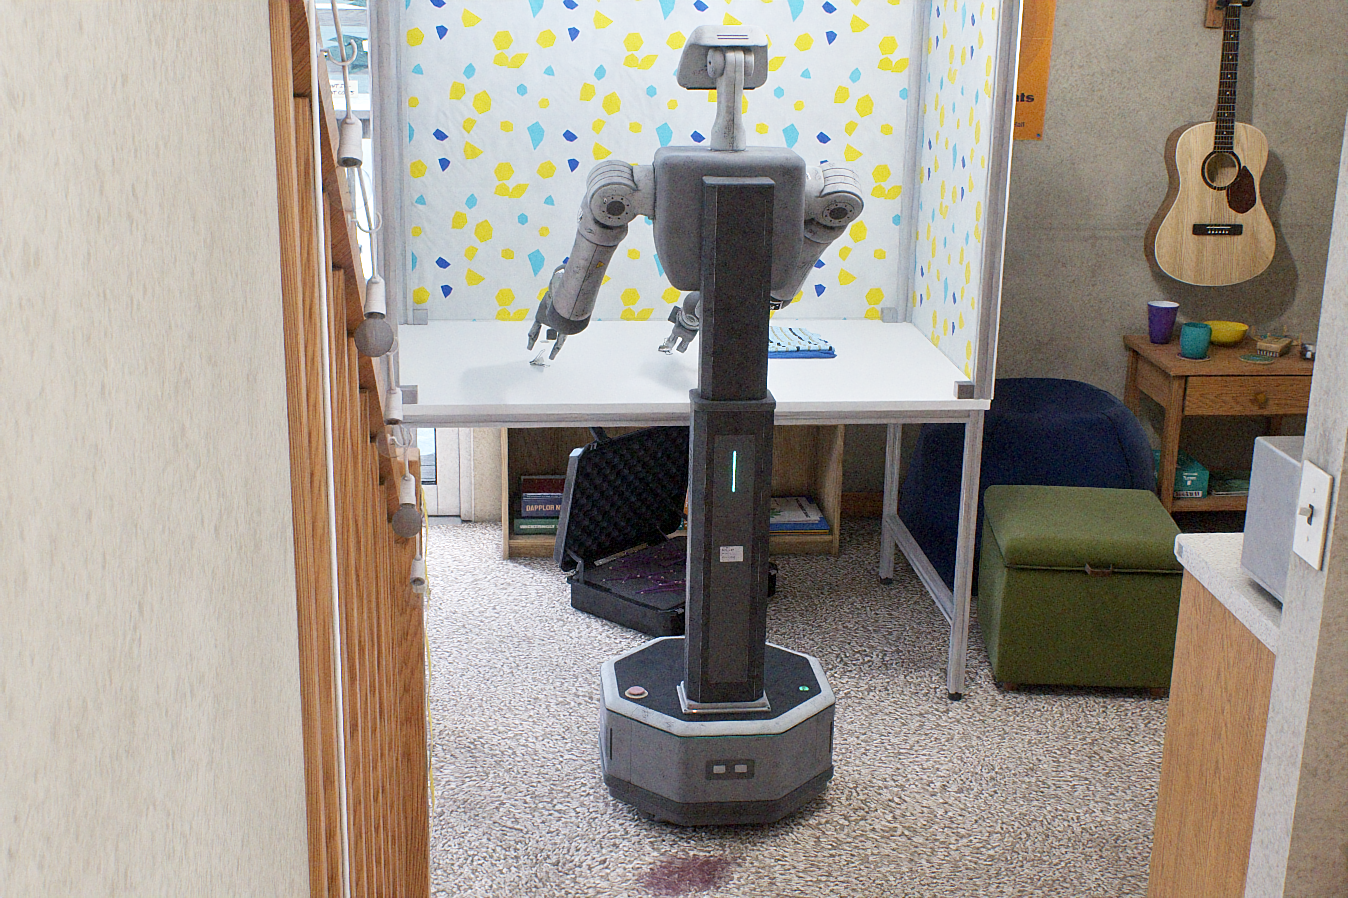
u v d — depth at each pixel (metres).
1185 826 2.751
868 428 5.534
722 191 3.333
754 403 3.446
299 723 1.313
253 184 1.097
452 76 4.549
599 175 3.501
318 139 1.218
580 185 4.667
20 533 0.565
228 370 0.992
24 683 0.568
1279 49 5.302
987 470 4.850
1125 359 5.548
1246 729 2.520
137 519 0.745
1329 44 5.312
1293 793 2.135
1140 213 5.412
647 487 5.013
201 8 0.913
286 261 1.370
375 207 3.804
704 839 3.647
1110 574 4.216
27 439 0.575
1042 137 5.311
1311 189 5.441
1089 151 5.339
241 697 1.030
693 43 3.442
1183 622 2.753
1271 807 2.197
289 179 1.352
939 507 4.949
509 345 4.492
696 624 3.583
